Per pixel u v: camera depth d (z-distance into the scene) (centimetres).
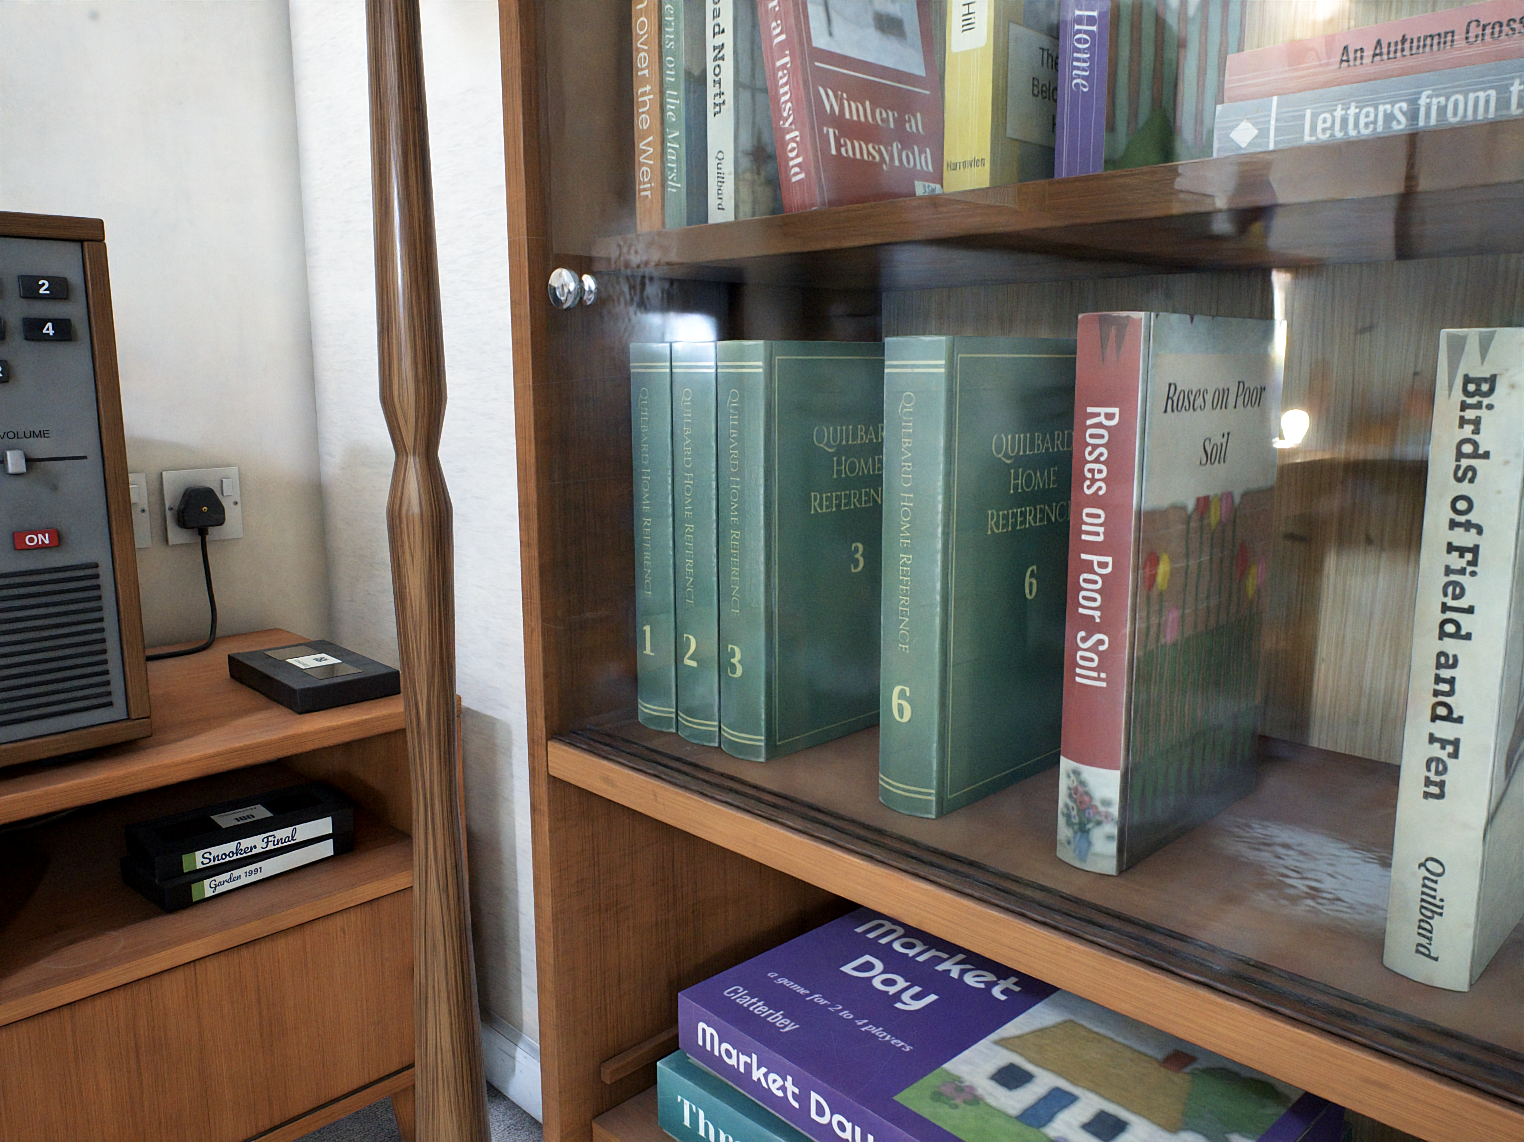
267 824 114.5
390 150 79.3
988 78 46.6
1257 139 39.9
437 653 85.5
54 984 94.5
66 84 125.6
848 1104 57.7
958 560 51.5
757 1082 62.9
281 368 145.4
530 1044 129.4
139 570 136.4
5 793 89.7
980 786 54.8
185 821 115.3
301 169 143.9
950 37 47.5
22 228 88.5
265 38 139.5
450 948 89.2
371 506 141.5
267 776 142.4
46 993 93.7
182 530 138.4
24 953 99.5
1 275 88.4
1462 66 35.8
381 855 119.2
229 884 110.6
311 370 148.1
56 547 93.1
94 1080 97.5
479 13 113.0
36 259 89.8
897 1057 61.0
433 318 82.1
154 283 134.0
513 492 119.0
